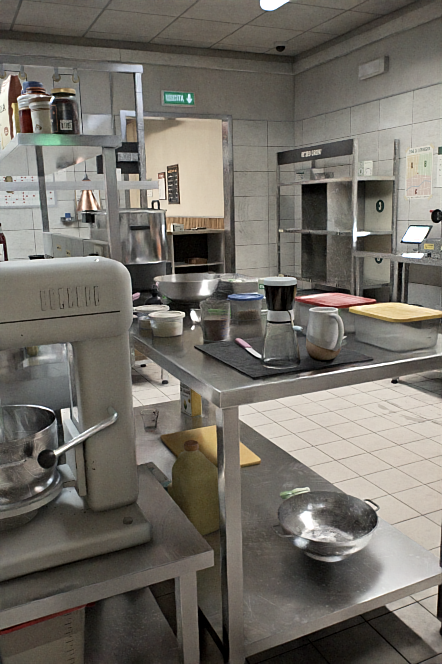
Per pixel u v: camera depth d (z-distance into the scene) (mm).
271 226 6271
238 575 1361
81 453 1318
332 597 1581
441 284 4537
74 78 3929
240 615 1384
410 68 4605
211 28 5021
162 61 5444
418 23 4427
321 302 1750
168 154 9650
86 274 1219
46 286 1185
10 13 4498
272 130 6081
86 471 1336
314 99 5805
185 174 9076
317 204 5523
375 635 1744
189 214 9108
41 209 2757
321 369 1363
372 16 4819
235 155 5958
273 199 6224
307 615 1515
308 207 5488
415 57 4546
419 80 4535
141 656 1473
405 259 3873
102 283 1231
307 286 6286
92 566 1243
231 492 1313
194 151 8659
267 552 1794
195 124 8517
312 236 5562
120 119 5419
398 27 4607
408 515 2404
